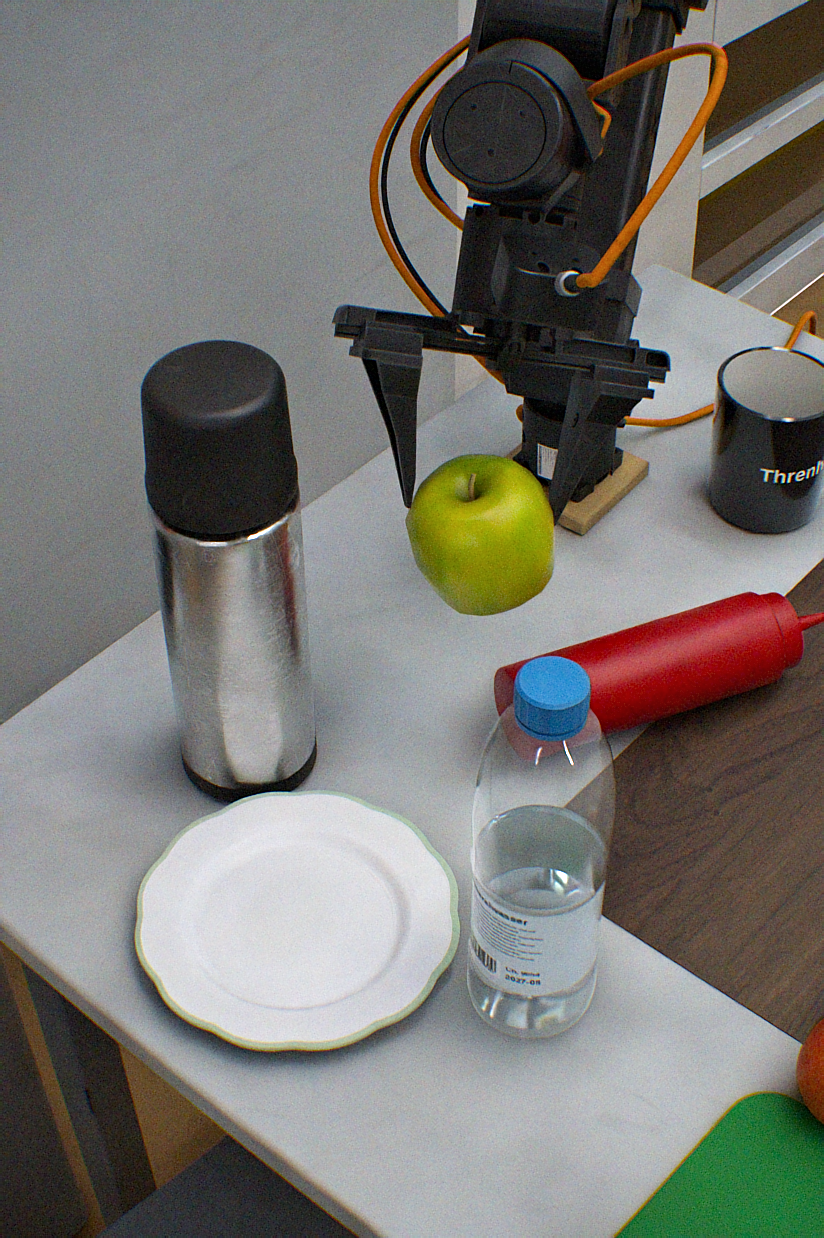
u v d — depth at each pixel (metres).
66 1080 1.174
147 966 0.897
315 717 1.044
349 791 1.003
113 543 1.719
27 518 1.606
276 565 0.885
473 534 0.874
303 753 0.990
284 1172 0.843
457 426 1.240
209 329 1.681
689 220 2.313
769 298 2.615
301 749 0.986
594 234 1.073
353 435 1.948
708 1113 0.849
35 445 1.570
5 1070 1.342
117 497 1.692
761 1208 0.805
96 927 0.934
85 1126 1.208
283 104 1.607
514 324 0.870
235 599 0.887
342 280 1.803
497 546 0.875
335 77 1.643
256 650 0.914
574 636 1.090
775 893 0.946
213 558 0.867
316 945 0.917
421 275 1.905
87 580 1.714
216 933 0.923
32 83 1.363
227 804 0.996
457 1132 0.844
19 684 1.705
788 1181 0.815
